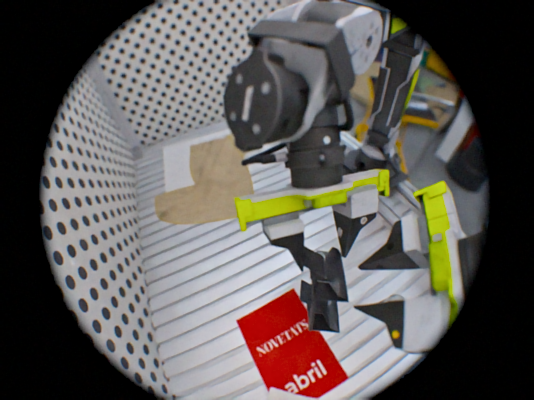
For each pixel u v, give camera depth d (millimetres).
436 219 161
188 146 807
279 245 203
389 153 494
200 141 823
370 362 343
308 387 322
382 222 534
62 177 295
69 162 330
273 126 130
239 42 710
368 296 422
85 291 255
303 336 381
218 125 895
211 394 321
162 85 699
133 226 532
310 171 189
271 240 199
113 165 544
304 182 195
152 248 525
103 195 429
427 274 437
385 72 335
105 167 488
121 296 344
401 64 304
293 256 218
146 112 739
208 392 324
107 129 583
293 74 134
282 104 123
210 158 742
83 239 302
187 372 355
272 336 384
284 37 123
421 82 3136
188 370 353
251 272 473
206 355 367
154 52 609
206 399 315
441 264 119
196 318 413
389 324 138
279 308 418
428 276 433
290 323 398
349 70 130
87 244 308
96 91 566
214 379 340
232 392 324
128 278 397
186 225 567
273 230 194
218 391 325
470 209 1448
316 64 135
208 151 775
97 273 304
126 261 419
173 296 444
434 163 1813
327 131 178
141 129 775
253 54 124
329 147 183
